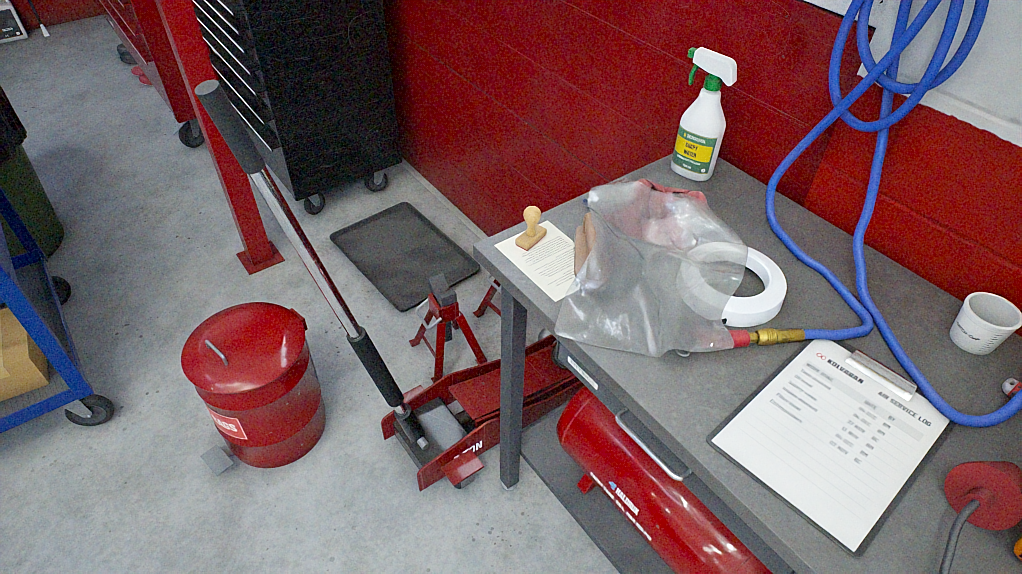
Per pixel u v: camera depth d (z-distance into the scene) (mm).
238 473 1858
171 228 2619
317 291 2379
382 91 2469
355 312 2308
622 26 1549
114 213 2682
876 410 950
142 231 2604
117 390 2055
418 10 2312
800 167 1313
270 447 1791
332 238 2562
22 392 1832
